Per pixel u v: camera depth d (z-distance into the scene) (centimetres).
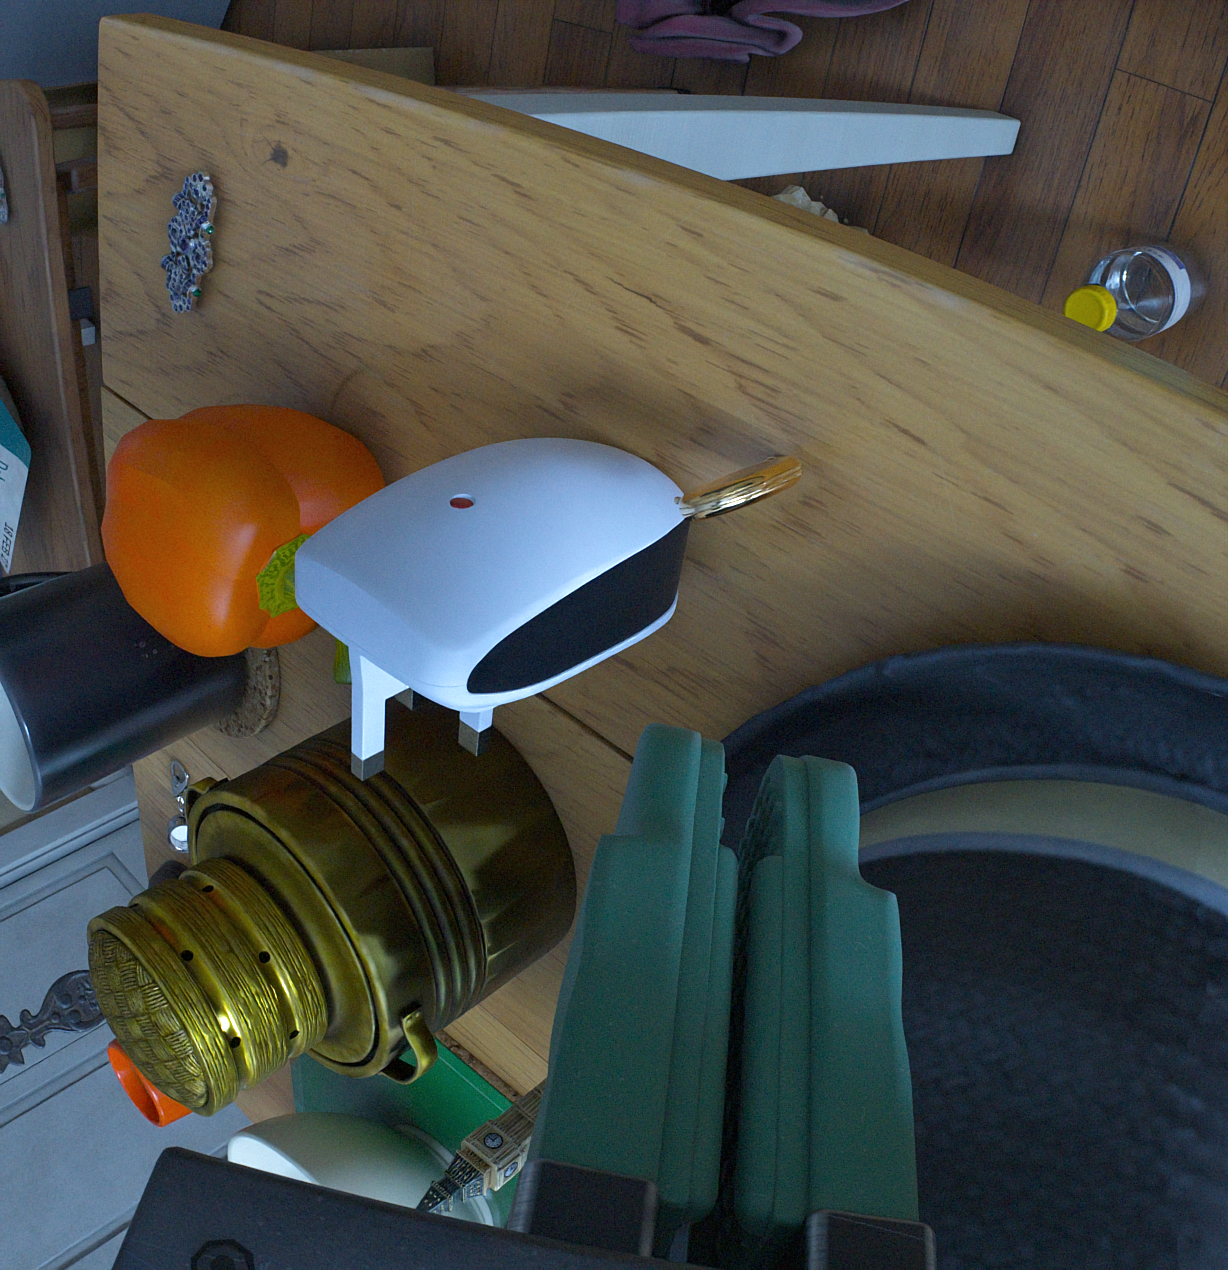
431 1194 32.8
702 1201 10.0
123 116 38.6
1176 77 76.9
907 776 26.5
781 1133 10.6
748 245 24.4
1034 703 23.6
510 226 28.6
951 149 78.9
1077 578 22.2
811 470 25.5
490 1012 43.6
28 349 69.0
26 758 43.8
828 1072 11.2
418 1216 8.3
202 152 36.1
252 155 34.4
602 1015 11.3
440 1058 46.6
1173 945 18.6
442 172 29.4
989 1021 18.7
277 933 31.4
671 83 106.3
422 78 124.6
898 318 22.8
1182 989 18.0
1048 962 19.0
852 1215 9.8
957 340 22.1
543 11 112.4
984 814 22.9
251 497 31.8
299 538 33.2
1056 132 84.8
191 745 53.0
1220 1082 16.6
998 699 24.1
